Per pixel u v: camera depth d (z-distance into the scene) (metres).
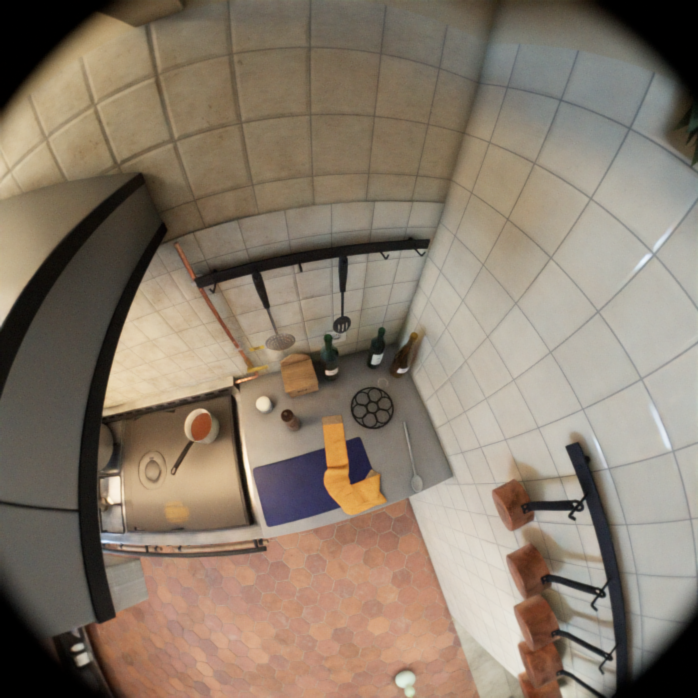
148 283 0.427
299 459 0.821
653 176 0.083
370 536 1.343
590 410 0.272
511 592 0.445
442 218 0.555
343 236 0.540
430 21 0.131
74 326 0.135
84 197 0.148
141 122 0.164
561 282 0.293
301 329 0.815
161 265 0.409
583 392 0.286
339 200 0.457
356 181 0.426
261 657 0.710
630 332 0.189
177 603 0.830
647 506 0.137
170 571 0.973
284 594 1.054
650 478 0.145
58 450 0.090
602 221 0.185
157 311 0.506
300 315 0.750
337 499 0.750
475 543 0.684
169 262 0.414
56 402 0.101
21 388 0.064
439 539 1.047
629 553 0.138
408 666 0.726
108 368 0.183
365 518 1.414
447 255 0.590
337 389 0.989
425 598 1.072
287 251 0.526
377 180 0.435
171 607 0.792
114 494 0.627
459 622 0.839
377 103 0.281
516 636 0.356
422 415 0.947
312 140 0.323
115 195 0.182
